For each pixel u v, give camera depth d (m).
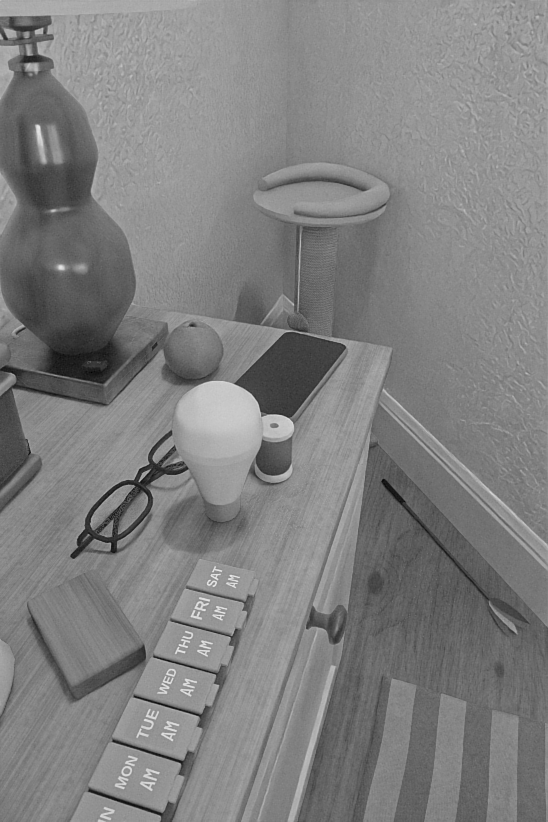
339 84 1.342
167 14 0.943
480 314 1.105
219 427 0.381
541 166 0.907
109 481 0.489
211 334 0.594
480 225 1.053
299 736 0.678
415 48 1.094
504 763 0.909
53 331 0.554
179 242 1.139
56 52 0.722
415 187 1.188
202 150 1.157
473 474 1.231
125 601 0.397
